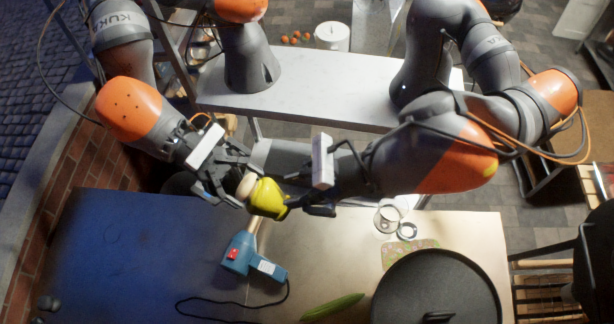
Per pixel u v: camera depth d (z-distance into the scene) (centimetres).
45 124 110.2
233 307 85.8
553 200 184.5
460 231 93.4
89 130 123.0
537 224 177.3
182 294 88.0
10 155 232.0
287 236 96.1
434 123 43.1
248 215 100.2
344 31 219.1
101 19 54.9
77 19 344.6
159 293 88.2
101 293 88.1
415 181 46.0
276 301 86.3
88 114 121.5
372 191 53.6
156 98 57.7
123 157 149.2
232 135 207.6
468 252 89.8
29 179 96.6
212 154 58.9
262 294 87.5
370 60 128.0
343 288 87.3
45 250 98.8
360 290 86.7
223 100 120.7
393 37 243.2
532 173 178.0
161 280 90.3
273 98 119.6
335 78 123.4
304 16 294.6
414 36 87.8
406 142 45.9
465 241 91.7
